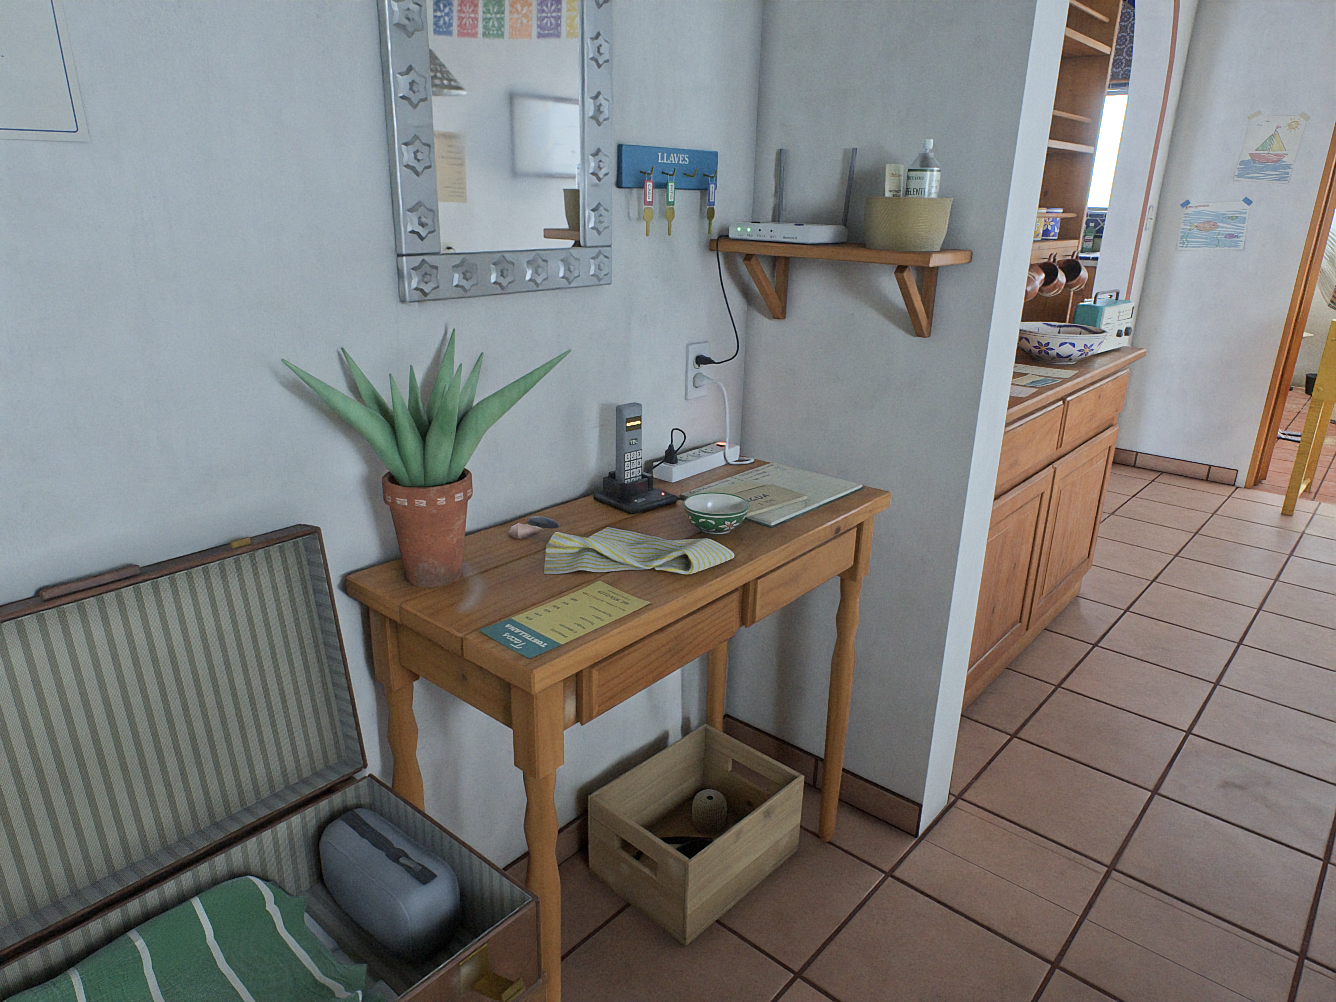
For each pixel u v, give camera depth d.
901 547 1.807
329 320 1.187
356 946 1.132
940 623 1.791
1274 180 4.025
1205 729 2.373
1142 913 1.756
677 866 1.616
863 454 1.812
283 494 1.194
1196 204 4.239
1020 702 2.479
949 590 1.760
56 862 1.020
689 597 1.236
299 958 1.025
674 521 1.502
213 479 1.117
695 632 1.288
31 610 0.947
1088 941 1.686
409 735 1.342
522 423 1.493
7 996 0.952
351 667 1.342
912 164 1.496
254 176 1.071
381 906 1.081
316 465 1.221
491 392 1.426
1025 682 2.582
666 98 1.576
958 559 1.735
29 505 0.970
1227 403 4.353
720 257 1.799
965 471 1.679
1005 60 1.464
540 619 1.150
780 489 1.631
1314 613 3.061
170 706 1.101
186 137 1.005
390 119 1.173
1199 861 1.898
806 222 1.770
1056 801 2.076
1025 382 2.288
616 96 1.485
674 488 1.667
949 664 1.841
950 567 1.747
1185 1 3.894
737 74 1.709
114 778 1.060
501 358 1.426
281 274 1.123
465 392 1.208
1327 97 3.839
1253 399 4.279
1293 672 2.673
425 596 1.208
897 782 1.953
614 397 1.653
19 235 0.908
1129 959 1.649
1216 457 4.439
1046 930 1.710
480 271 1.331
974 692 2.464
